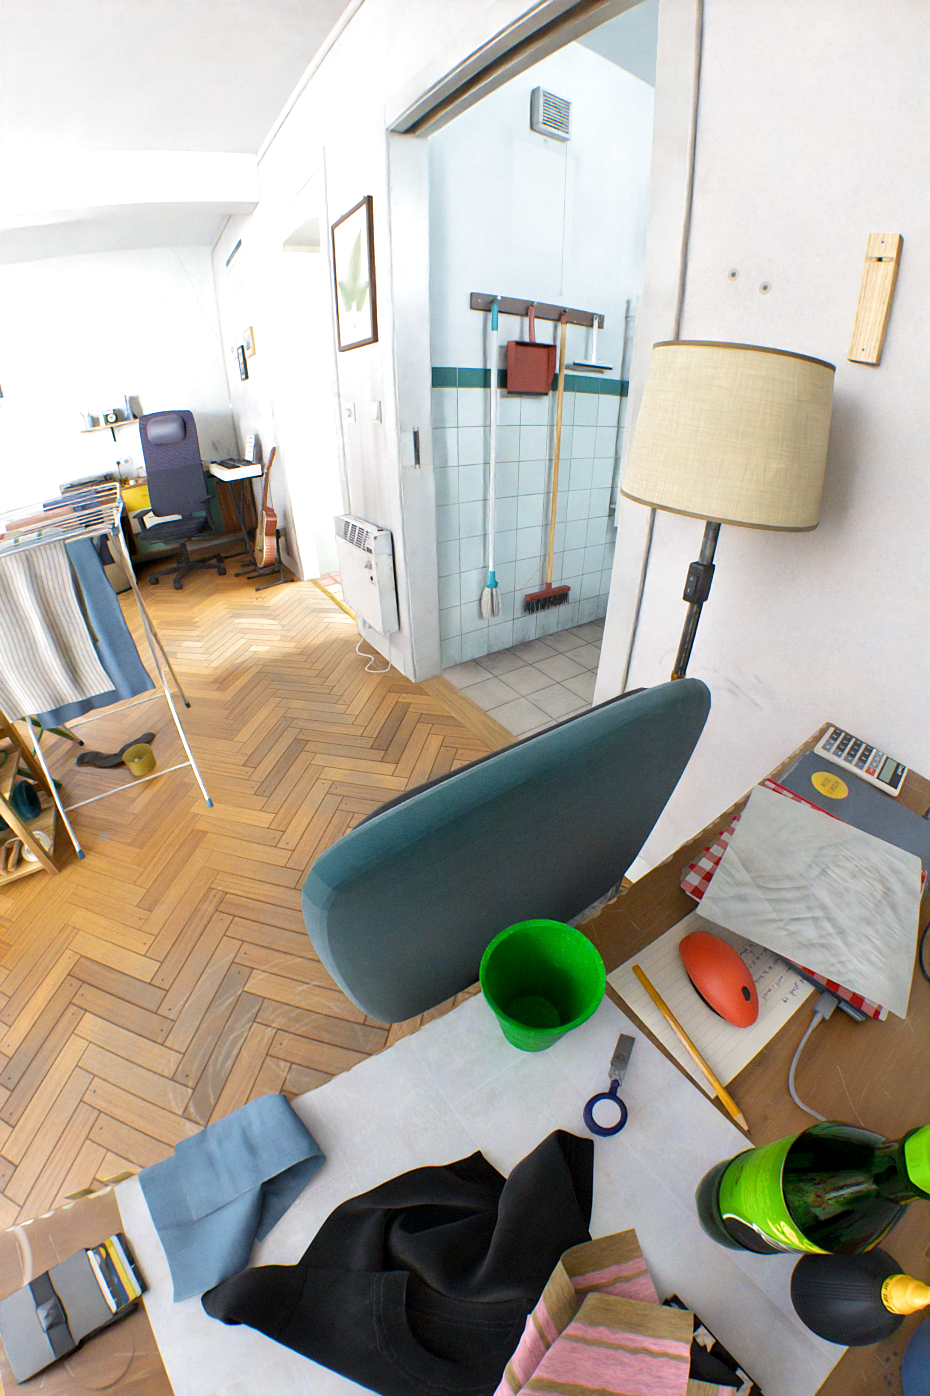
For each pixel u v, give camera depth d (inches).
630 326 72.67
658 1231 9.39
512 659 92.37
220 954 43.88
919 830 19.62
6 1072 30.56
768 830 19.88
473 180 46.82
